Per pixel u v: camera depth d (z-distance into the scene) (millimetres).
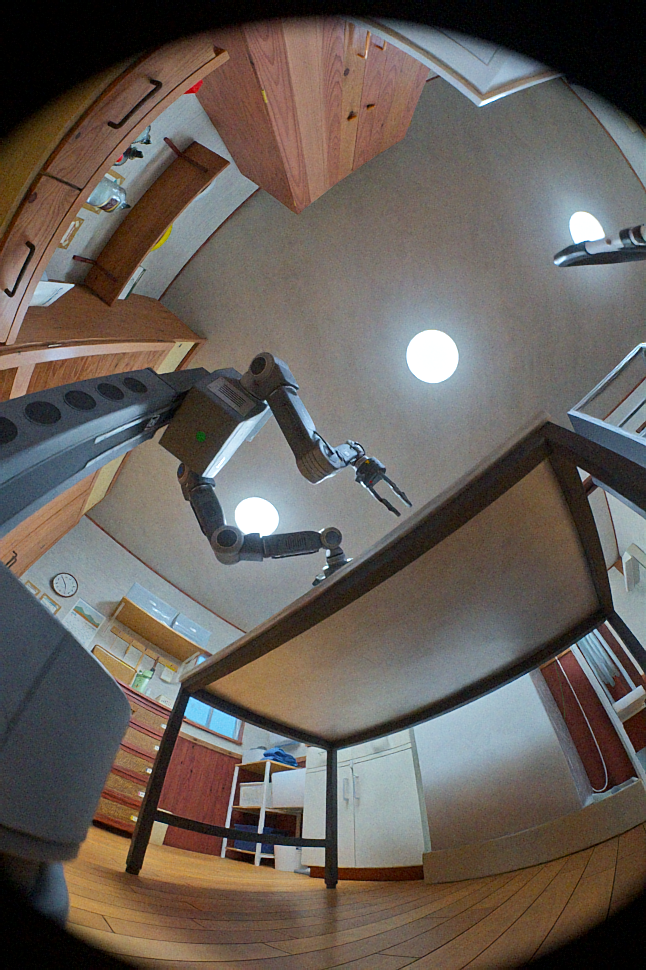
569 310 1618
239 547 834
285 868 1028
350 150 855
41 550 1546
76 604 1989
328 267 1627
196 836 1356
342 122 616
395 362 1945
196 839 1335
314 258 1595
